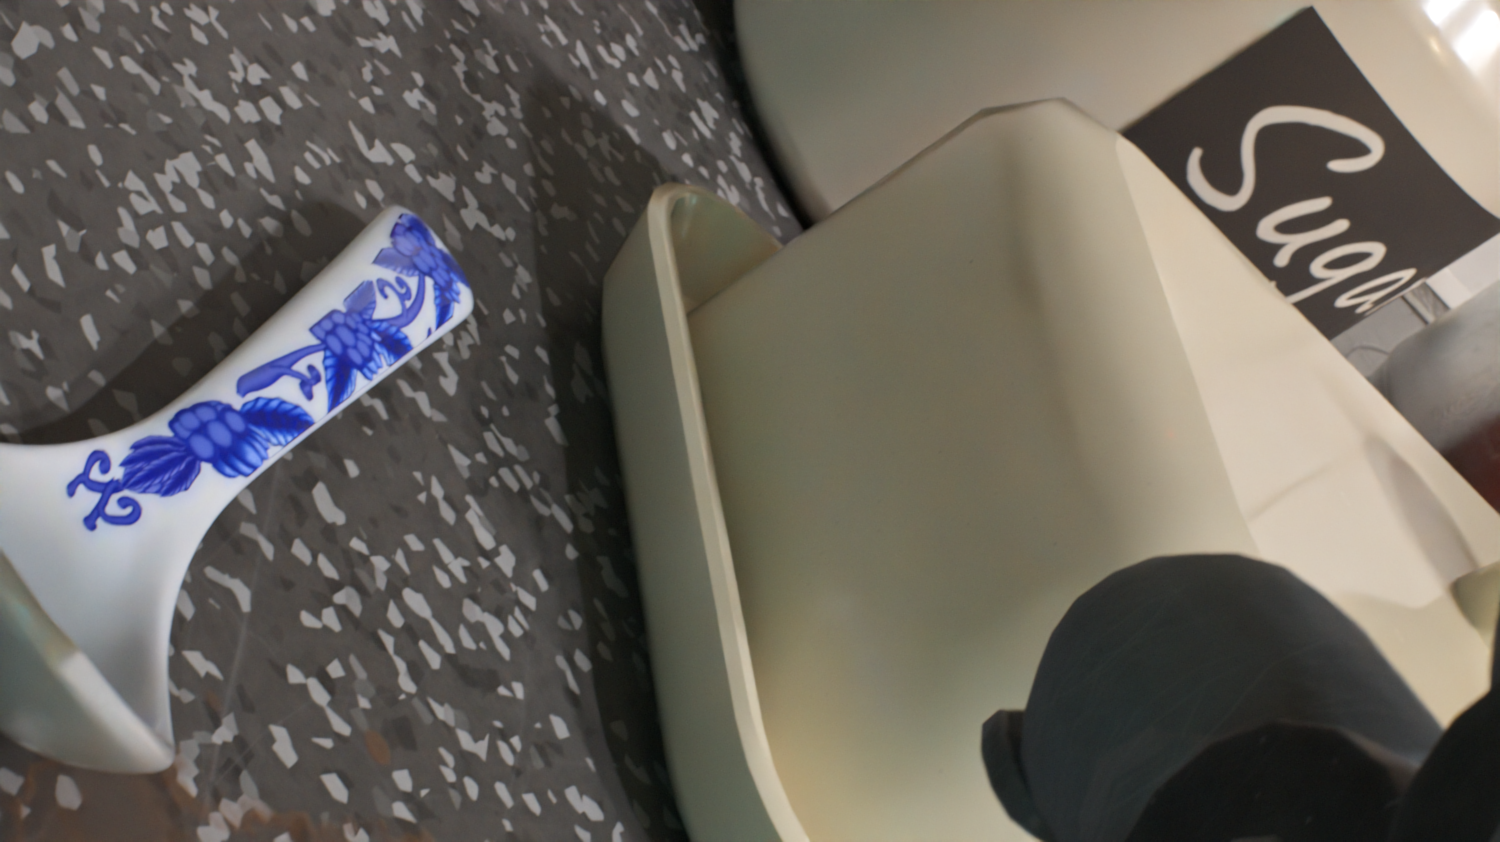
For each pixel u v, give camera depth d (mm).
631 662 323
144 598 247
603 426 349
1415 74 413
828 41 437
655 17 436
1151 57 417
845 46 435
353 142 338
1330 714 164
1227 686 166
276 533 281
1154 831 163
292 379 277
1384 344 674
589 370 354
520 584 313
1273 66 414
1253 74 415
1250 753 160
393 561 295
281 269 309
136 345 280
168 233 295
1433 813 108
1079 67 420
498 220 357
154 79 309
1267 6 412
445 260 315
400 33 363
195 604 265
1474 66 414
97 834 237
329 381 282
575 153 386
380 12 362
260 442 269
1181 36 416
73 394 267
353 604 285
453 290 312
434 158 352
